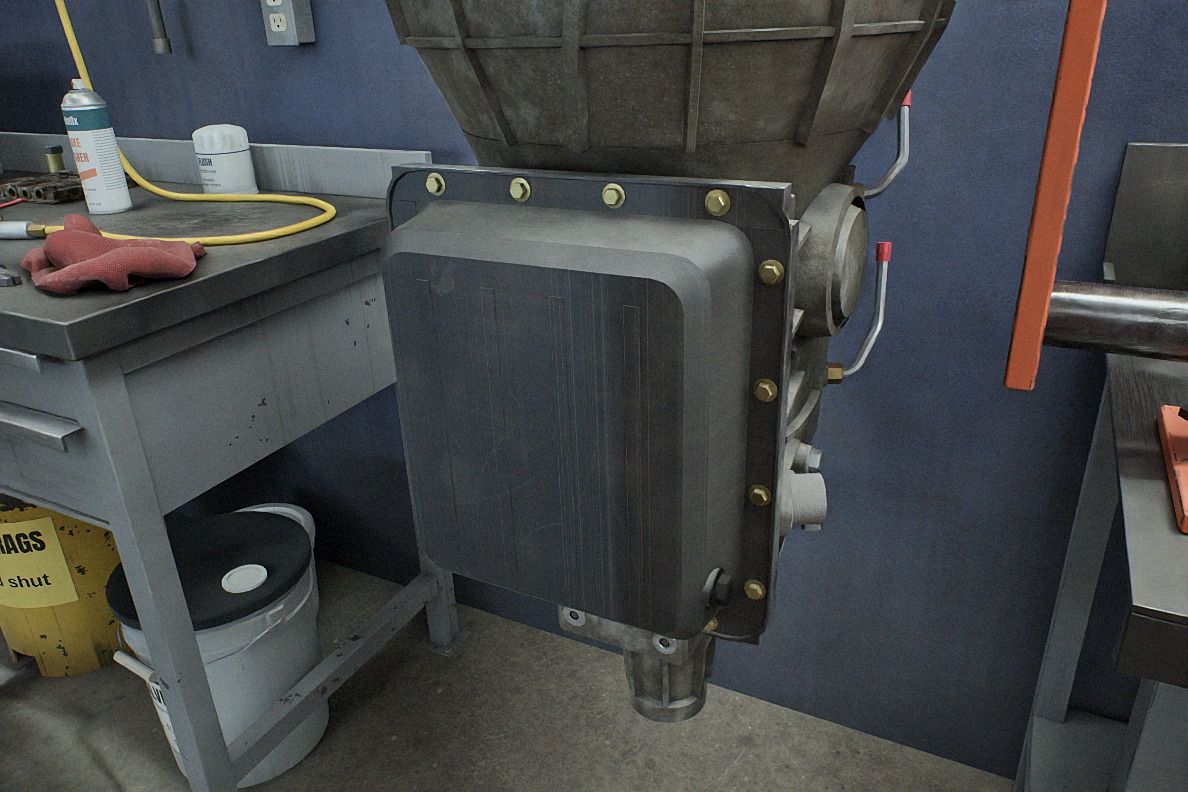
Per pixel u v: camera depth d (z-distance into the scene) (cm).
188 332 108.0
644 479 54.1
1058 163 54.9
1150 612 48.6
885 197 115.4
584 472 56.1
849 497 134.7
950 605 133.8
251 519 153.0
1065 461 117.7
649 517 55.0
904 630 139.2
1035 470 120.0
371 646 151.9
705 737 150.8
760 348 54.0
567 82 51.4
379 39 142.4
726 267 50.0
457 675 167.1
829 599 143.5
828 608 144.3
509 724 155.1
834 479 134.7
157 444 107.8
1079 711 125.8
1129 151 98.5
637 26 48.5
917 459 127.3
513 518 60.6
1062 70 53.0
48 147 163.4
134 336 96.9
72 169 179.6
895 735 147.8
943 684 139.7
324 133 155.3
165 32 157.8
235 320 114.3
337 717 158.0
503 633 178.0
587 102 52.7
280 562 140.6
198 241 110.7
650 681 88.4
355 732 154.5
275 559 141.4
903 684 143.2
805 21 49.1
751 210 50.9
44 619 164.9
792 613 148.0
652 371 50.8
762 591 60.8
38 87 186.7
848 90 54.6
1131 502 58.5
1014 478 121.8
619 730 153.0
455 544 64.3
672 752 148.1
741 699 158.8
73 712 161.4
